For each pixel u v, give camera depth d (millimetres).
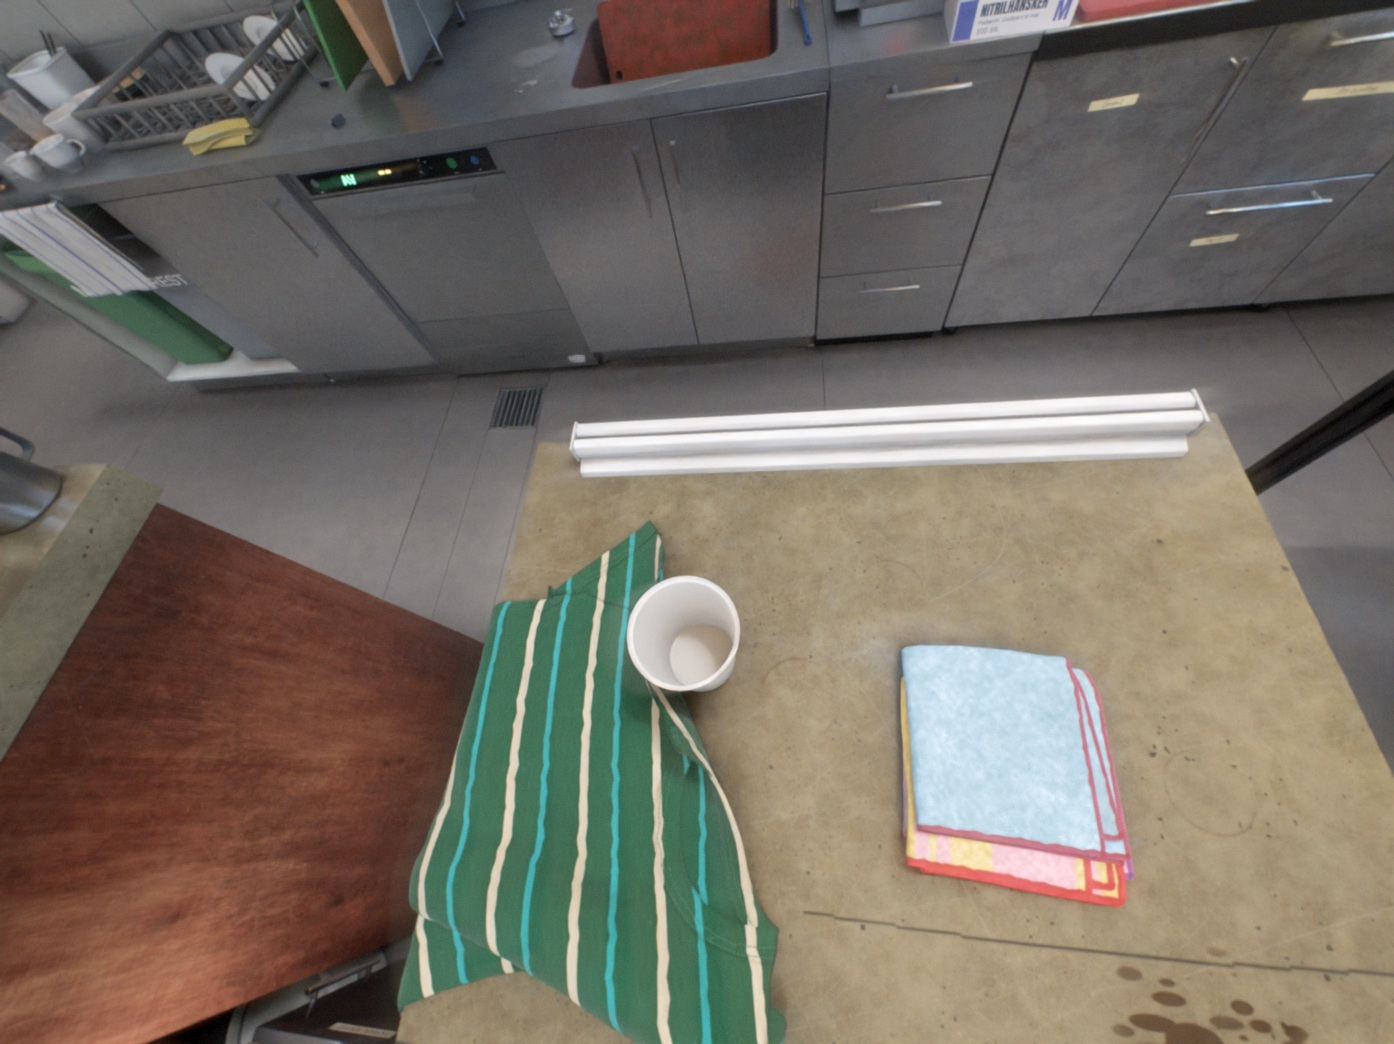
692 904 358
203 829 780
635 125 1199
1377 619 1222
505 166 1298
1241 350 1599
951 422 467
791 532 479
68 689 638
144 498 715
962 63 1064
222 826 806
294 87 1480
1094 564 423
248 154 1324
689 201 1352
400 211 1415
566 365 1983
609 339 1807
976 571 436
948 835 344
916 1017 319
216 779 799
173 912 741
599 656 449
